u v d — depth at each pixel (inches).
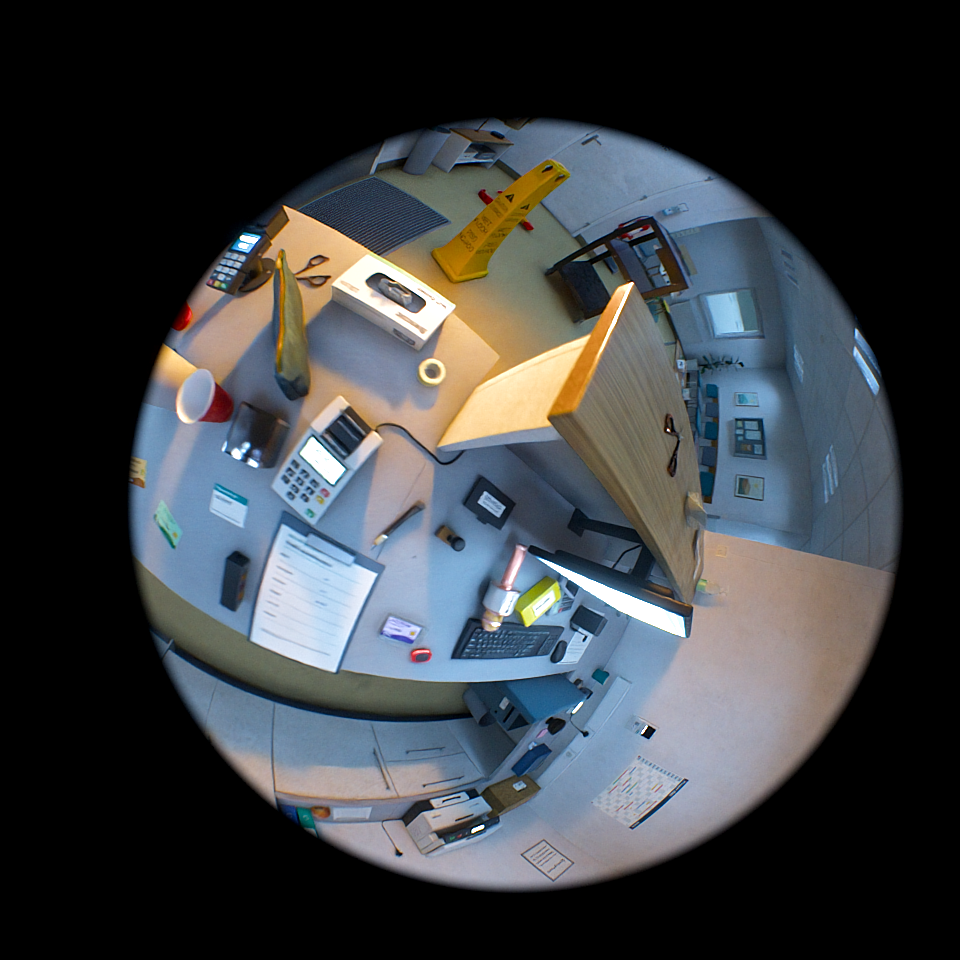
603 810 22.48
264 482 9.72
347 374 12.19
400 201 20.67
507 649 24.87
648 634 48.41
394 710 44.41
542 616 29.06
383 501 15.61
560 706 27.24
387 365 13.85
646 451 9.43
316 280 7.92
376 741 30.59
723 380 136.64
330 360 11.11
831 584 17.39
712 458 122.60
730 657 30.93
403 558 17.11
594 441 6.80
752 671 25.08
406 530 17.02
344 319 10.72
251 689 18.46
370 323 12.06
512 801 27.76
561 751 42.26
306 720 23.12
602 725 40.06
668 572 18.06
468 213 32.59
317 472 10.79
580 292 54.41
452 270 35.95
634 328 8.00
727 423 125.27
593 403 6.49
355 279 8.84
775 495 85.16
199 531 5.97
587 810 24.47
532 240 47.58
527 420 9.18
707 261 66.29
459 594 20.79
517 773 33.73
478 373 18.56
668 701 35.23
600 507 29.38
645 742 31.79
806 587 23.13
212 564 6.76
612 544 36.65
